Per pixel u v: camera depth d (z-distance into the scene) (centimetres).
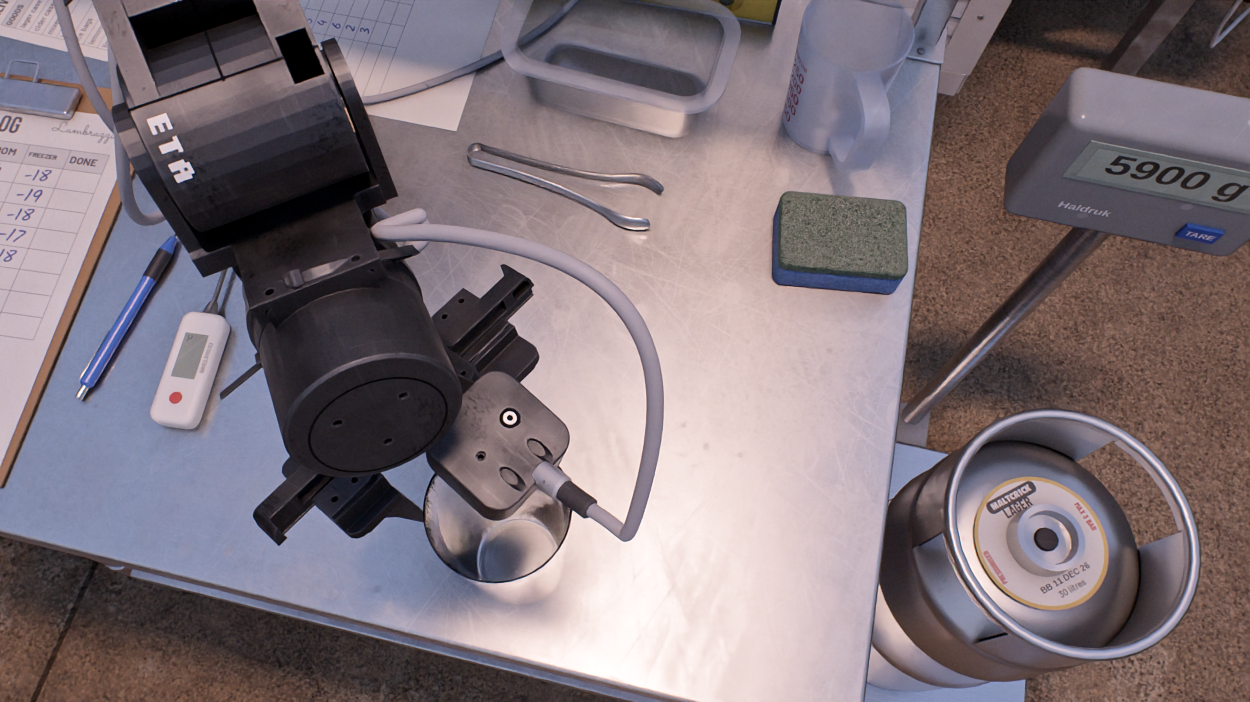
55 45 79.3
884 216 70.5
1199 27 190.7
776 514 65.0
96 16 80.5
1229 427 157.9
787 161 76.1
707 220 73.9
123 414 67.0
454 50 79.8
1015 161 90.7
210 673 140.4
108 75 78.2
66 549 63.6
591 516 36.4
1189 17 191.7
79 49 46.4
